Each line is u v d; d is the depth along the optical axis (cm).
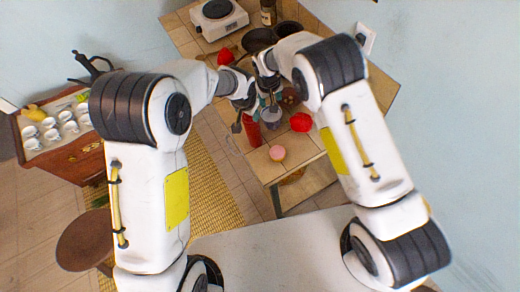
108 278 148.0
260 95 75.4
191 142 188.7
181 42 132.8
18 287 152.6
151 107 26.3
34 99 171.1
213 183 169.9
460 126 74.0
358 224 38.5
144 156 28.2
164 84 27.8
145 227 30.4
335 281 46.2
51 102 159.7
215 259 50.3
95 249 123.8
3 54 148.5
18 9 138.4
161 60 190.9
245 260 49.5
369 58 91.4
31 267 156.9
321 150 92.8
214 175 172.8
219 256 50.5
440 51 68.5
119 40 168.2
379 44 84.6
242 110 67.2
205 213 160.1
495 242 85.2
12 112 155.2
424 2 66.4
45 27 147.6
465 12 59.9
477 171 76.8
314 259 48.3
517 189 70.0
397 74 84.0
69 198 176.8
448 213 96.2
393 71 84.8
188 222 36.2
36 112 149.3
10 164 195.9
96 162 160.4
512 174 69.0
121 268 32.6
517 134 63.1
